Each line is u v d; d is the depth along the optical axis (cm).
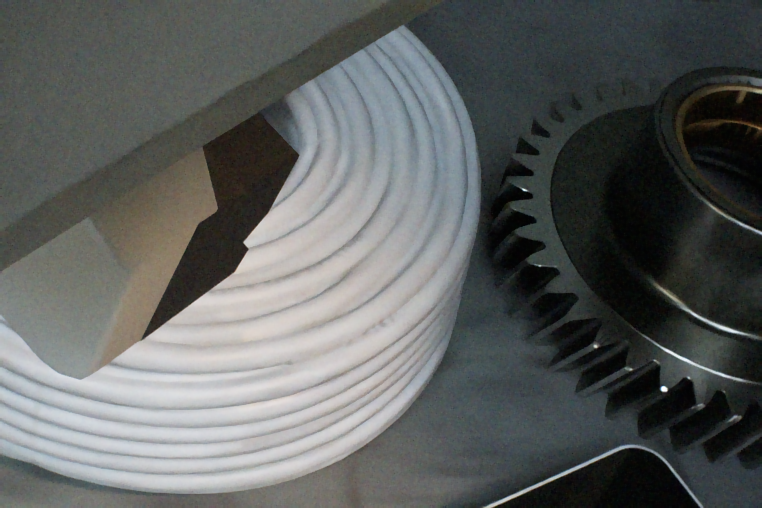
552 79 49.2
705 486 38.5
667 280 39.7
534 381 39.7
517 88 48.5
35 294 9.3
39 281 9.2
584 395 39.3
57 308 9.2
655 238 39.6
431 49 48.9
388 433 37.5
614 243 40.9
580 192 42.2
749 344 39.4
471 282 41.8
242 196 8.9
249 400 31.3
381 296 33.2
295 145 37.3
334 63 5.2
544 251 40.2
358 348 32.5
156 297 9.1
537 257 39.9
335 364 32.1
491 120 47.0
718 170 47.9
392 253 34.0
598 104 45.3
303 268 33.3
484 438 38.0
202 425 31.4
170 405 30.8
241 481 33.5
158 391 30.7
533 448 38.1
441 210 35.8
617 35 51.9
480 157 45.6
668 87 40.9
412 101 37.9
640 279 40.2
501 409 38.8
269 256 33.1
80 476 32.7
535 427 38.6
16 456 33.0
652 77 50.6
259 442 32.5
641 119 45.2
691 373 38.2
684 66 51.5
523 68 49.3
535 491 34.6
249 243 33.6
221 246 9.4
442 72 39.6
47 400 30.8
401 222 34.8
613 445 38.8
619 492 35.1
